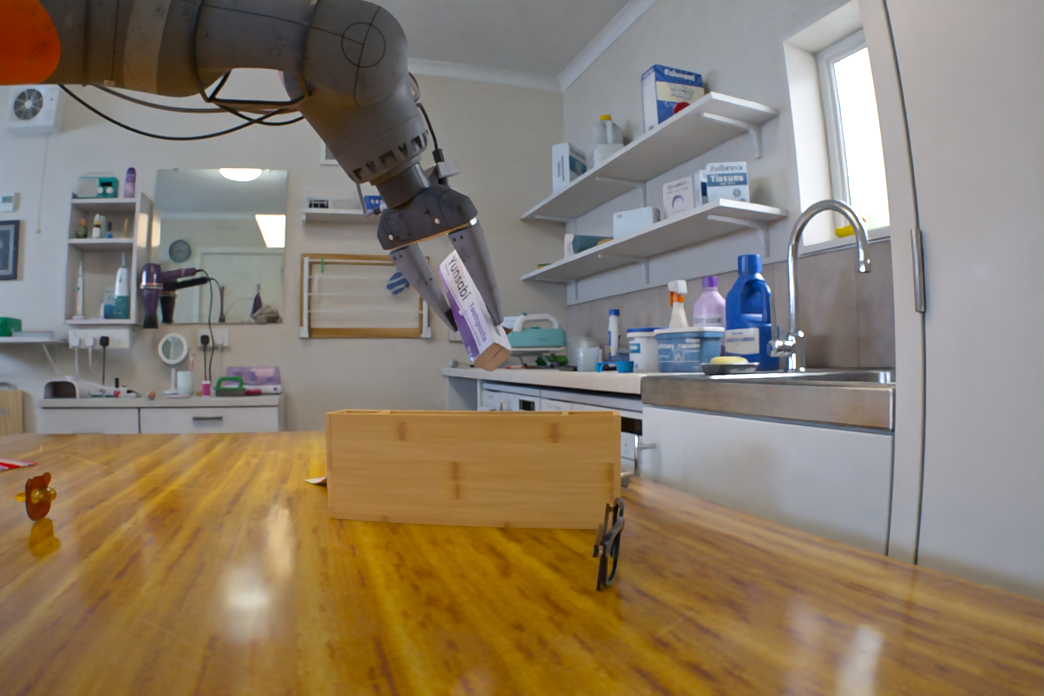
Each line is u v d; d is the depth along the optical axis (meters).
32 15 0.367
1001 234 0.464
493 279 0.657
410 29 2.442
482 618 0.395
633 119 2.364
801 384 0.729
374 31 0.502
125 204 2.181
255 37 0.463
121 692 0.256
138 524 0.576
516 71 2.897
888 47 0.562
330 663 0.320
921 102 0.536
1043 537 0.417
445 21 2.390
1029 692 0.225
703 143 1.837
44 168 2.171
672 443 1.016
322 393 2.617
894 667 0.282
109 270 2.282
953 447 0.518
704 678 0.300
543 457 0.625
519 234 2.950
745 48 1.684
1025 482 0.439
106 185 2.126
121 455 1.014
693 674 0.306
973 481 0.493
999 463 0.467
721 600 0.410
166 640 0.325
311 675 0.304
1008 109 0.441
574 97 2.908
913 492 0.559
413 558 0.524
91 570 0.425
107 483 0.765
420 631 0.372
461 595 0.437
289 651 0.331
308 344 2.599
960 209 0.505
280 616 0.382
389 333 2.715
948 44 0.493
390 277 2.731
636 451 1.050
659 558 0.514
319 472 0.935
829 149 1.549
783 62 1.520
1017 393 0.452
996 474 0.469
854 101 1.473
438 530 0.618
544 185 3.001
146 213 2.272
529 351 2.397
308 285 2.591
